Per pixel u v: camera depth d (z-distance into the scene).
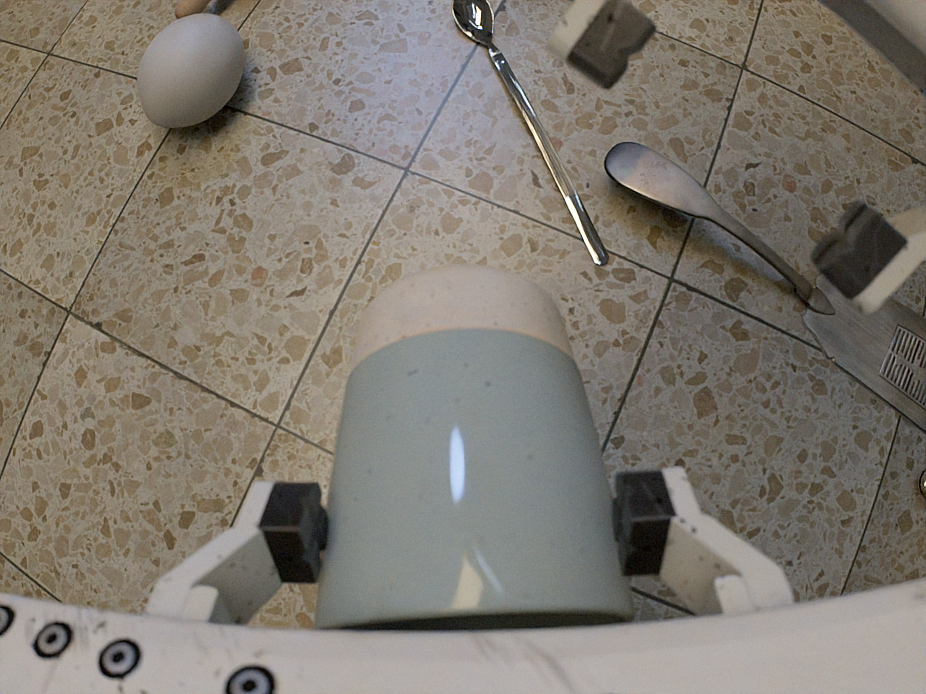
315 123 0.367
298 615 0.312
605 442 0.323
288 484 0.136
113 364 0.343
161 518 0.324
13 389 0.343
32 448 0.335
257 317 0.344
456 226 0.349
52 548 0.323
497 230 0.348
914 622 0.079
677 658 0.082
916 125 0.353
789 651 0.079
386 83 0.371
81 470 0.331
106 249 0.358
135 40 0.392
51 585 0.318
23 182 0.374
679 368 0.328
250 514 0.127
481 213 0.350
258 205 0.358
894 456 0.312
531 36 0.373
